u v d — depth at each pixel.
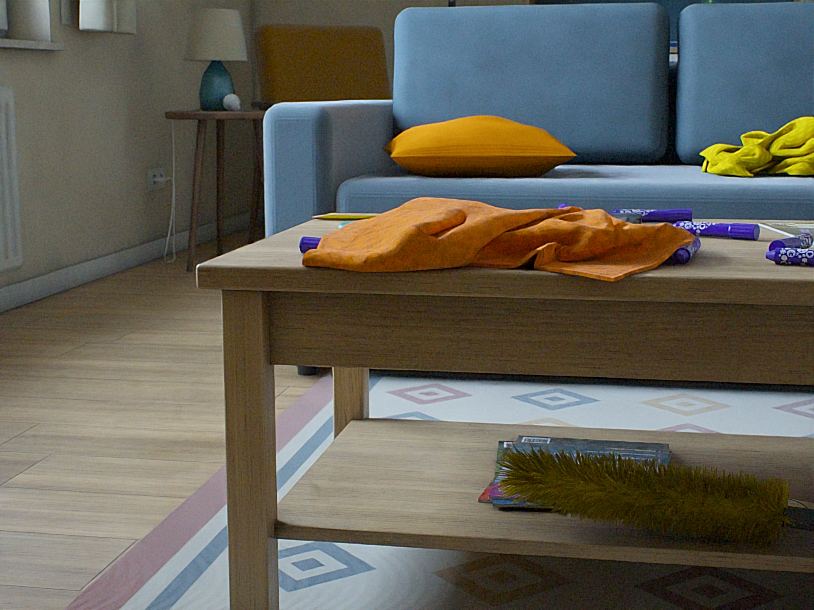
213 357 3.023
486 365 1.392
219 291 4.017
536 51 3.150
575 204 2.615
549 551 1.417
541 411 2.482
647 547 1.398
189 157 5.139
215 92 4.479
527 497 1.442
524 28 3.160
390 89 5.835
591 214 1.443
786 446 1.791
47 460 2.182
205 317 3.557
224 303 1.408
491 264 1.350
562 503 1.428
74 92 4.085
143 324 3.452
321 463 1.714
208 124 5.351
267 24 5.122
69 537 1.805
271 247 1.530
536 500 1.426
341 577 1.637
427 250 1.311
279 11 5.868
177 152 5.005
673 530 1.450
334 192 2.738
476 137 2.699
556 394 2.620
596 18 3.133
